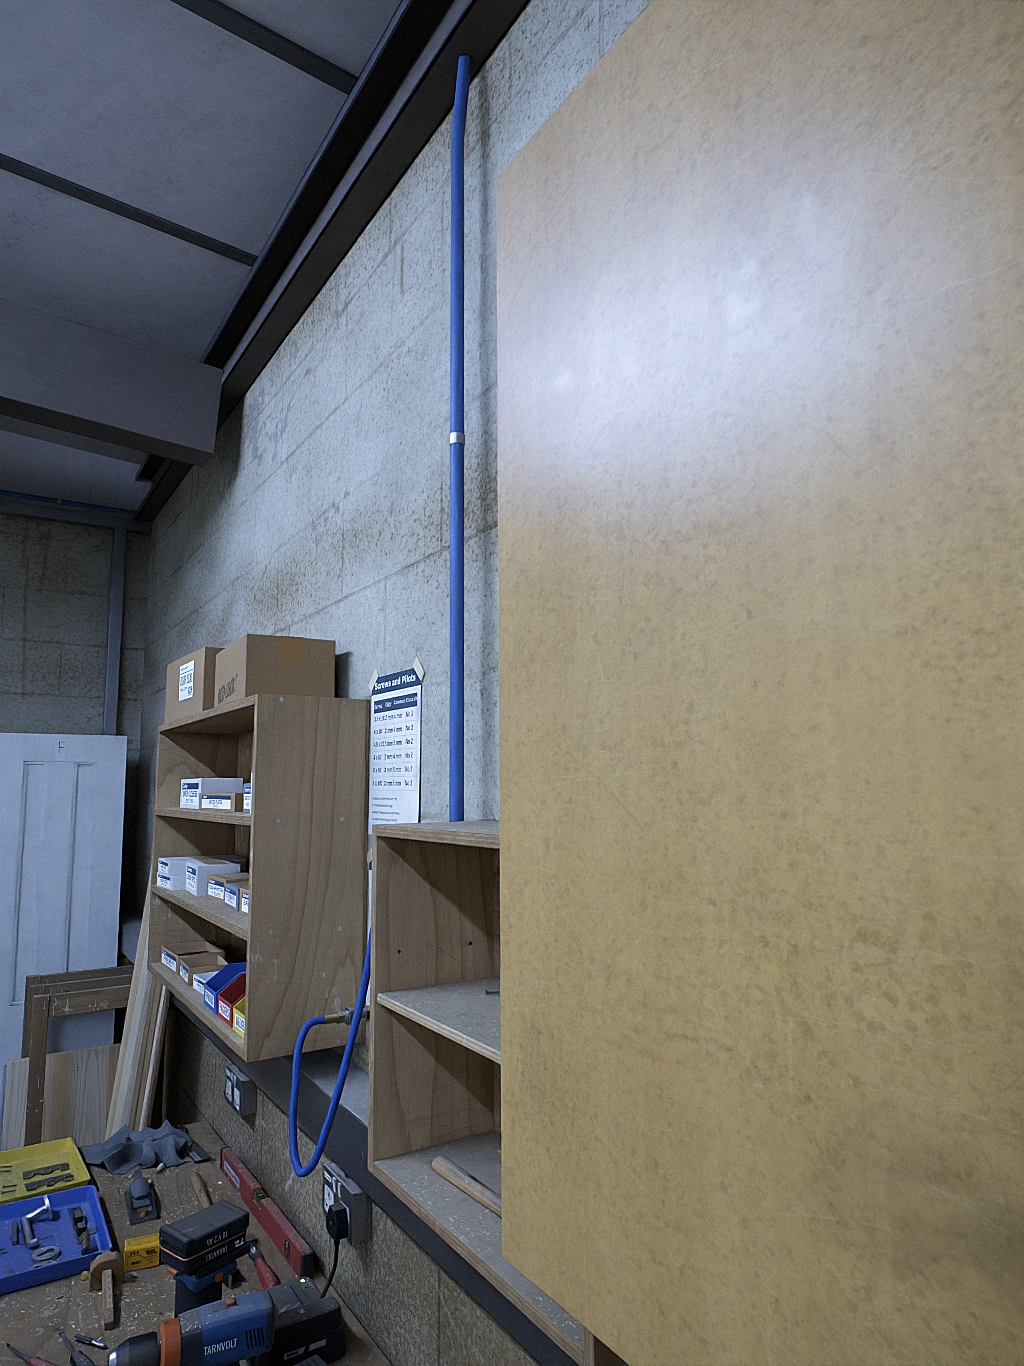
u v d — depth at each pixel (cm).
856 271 40.6
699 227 49.9
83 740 330.0
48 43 174.3
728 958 44.6
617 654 53.7
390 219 172.5
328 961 155.7
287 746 155.9
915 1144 35.5
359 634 172.6
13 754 316.6
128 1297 160.3
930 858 35.7
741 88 47.7
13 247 240.0
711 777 46.4
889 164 39.4
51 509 363.6
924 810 36.1
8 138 200.2
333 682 173.3
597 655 55.4
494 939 121.6
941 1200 34.4
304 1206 178.4
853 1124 37.9
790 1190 40.5
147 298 260.6
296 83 180.5
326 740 160.1
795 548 42.6
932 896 35.5
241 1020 155.9
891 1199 36.2
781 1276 40.6
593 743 55.2
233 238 230.8
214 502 286.1
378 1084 110.3
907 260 38.3
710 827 46.2
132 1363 108.0
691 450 49.3
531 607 62.3
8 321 225.7
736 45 48.3
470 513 136.8
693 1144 45.8
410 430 158.0
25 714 354.4
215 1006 171.1
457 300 134.4
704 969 45.9
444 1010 102.6
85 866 325.4
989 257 35.2
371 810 161.1
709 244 49.1
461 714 126.5
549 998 57.5
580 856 55.6
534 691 61.3
